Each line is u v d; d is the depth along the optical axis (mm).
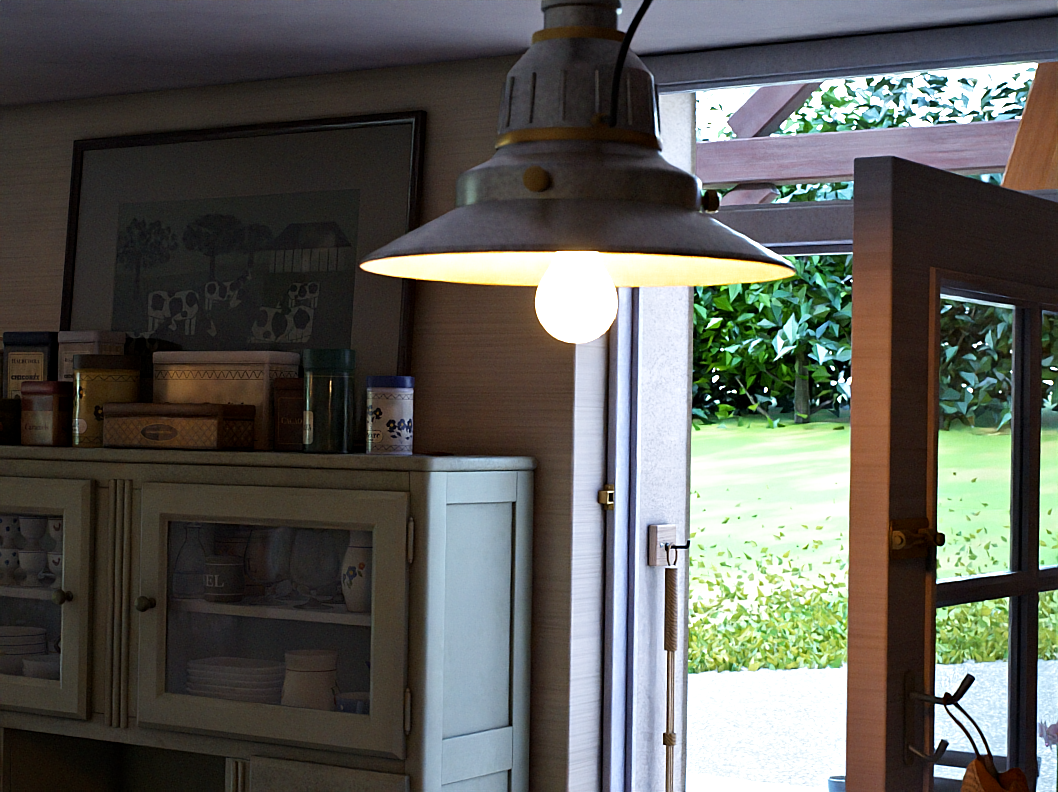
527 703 3264
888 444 2116
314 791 3103
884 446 2117
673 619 3459
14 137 3959
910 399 2157
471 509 3141
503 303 3333
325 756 3121
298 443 3315
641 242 1408
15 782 3525
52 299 3893
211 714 3219
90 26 3155
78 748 3651
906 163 2147
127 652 3344
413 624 3036
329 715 3096
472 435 3360
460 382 3376
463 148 3384
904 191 2143
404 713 3030
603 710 3329
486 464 3154
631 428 3366
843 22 3028
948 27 3036
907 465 2152
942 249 2225
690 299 3582
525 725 3260
